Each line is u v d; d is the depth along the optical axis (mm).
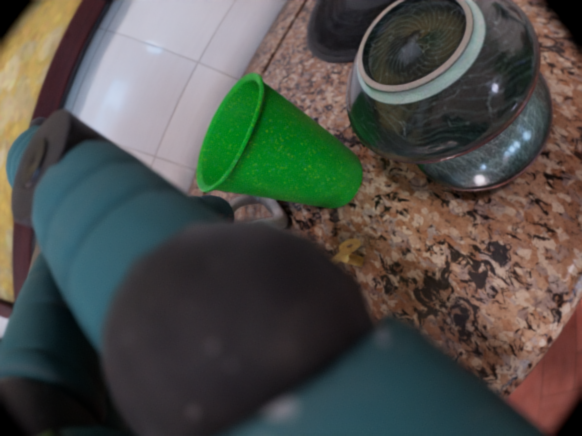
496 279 132
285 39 435
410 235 186
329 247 244
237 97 214
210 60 516
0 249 445
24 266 476
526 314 112
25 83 348
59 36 342
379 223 209
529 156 107
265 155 174
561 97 108
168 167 582
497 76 77
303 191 208
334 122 279
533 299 111
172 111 534
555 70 110
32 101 373
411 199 192
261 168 178
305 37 380
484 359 124
